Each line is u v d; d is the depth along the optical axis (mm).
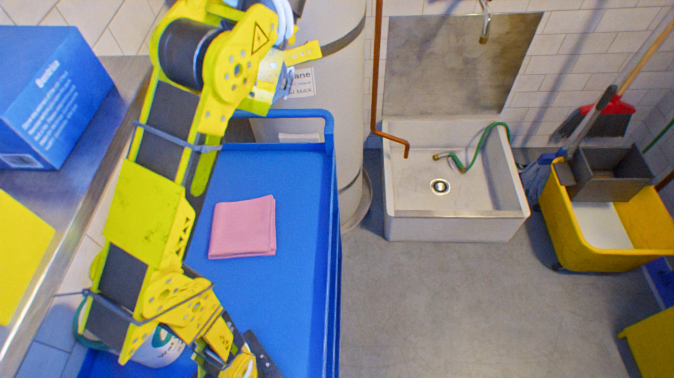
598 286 1649
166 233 312
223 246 863
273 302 797
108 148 364
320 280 820
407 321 1597
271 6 343
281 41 357
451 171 1996
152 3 1001
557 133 2023
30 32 362
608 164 1643
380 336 1567
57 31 361
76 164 353
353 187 1679
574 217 1481
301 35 977
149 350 653
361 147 1575
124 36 881
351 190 1679
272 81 372
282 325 768
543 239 1789
